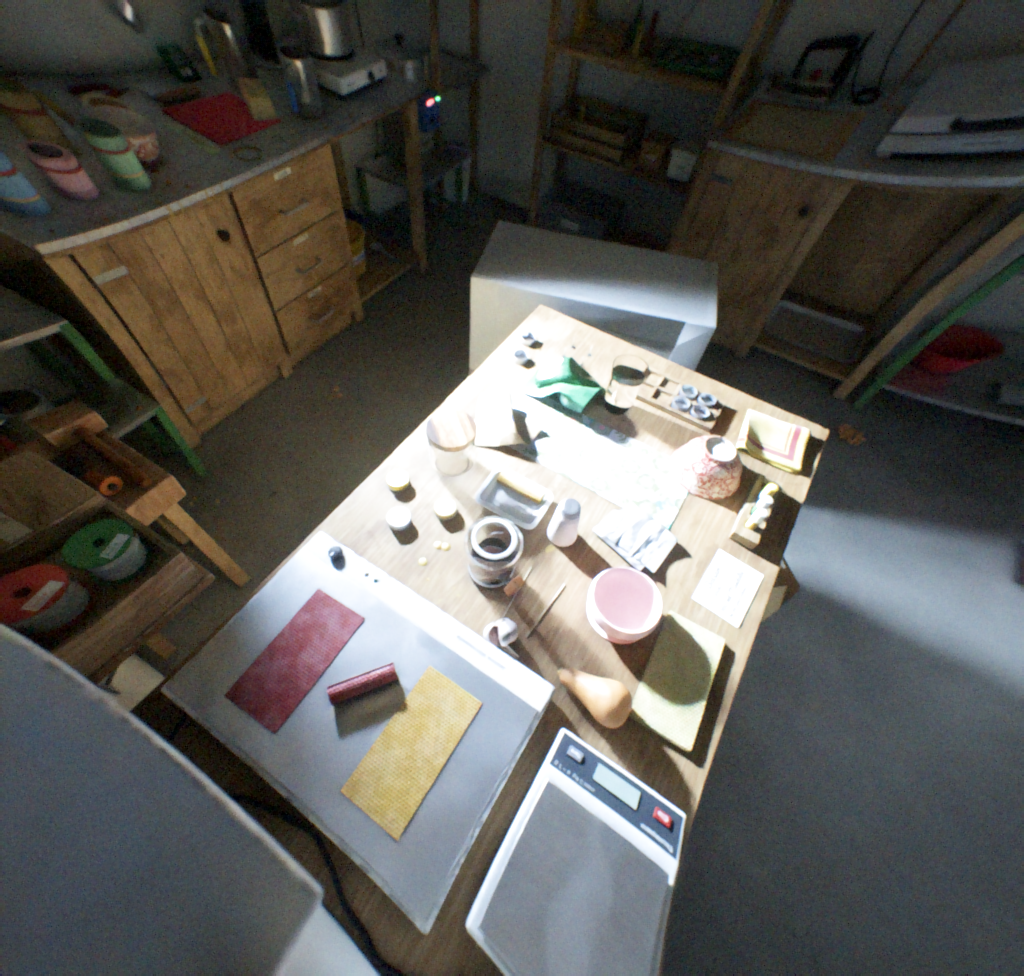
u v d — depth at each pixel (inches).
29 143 59.91
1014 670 71.89
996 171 73.13
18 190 57.41
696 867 56.96
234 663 32.04
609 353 52.74
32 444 53.58
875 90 86.22
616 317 63.79
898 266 99.27
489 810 28.68
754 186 82.91
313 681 31.62
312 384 93.78
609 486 43.21
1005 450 92.91
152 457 82.92
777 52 91.10
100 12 75.40
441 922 27.35
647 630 33.91
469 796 28.74
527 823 27.70
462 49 115.81
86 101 69.82
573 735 31.50
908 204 93.90
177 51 78.80
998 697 69.81
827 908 56.85
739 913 55.62
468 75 111.82
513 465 44.00
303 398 91.74
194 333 73.88
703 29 93.66
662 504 42.46
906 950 56.60
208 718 30.30
